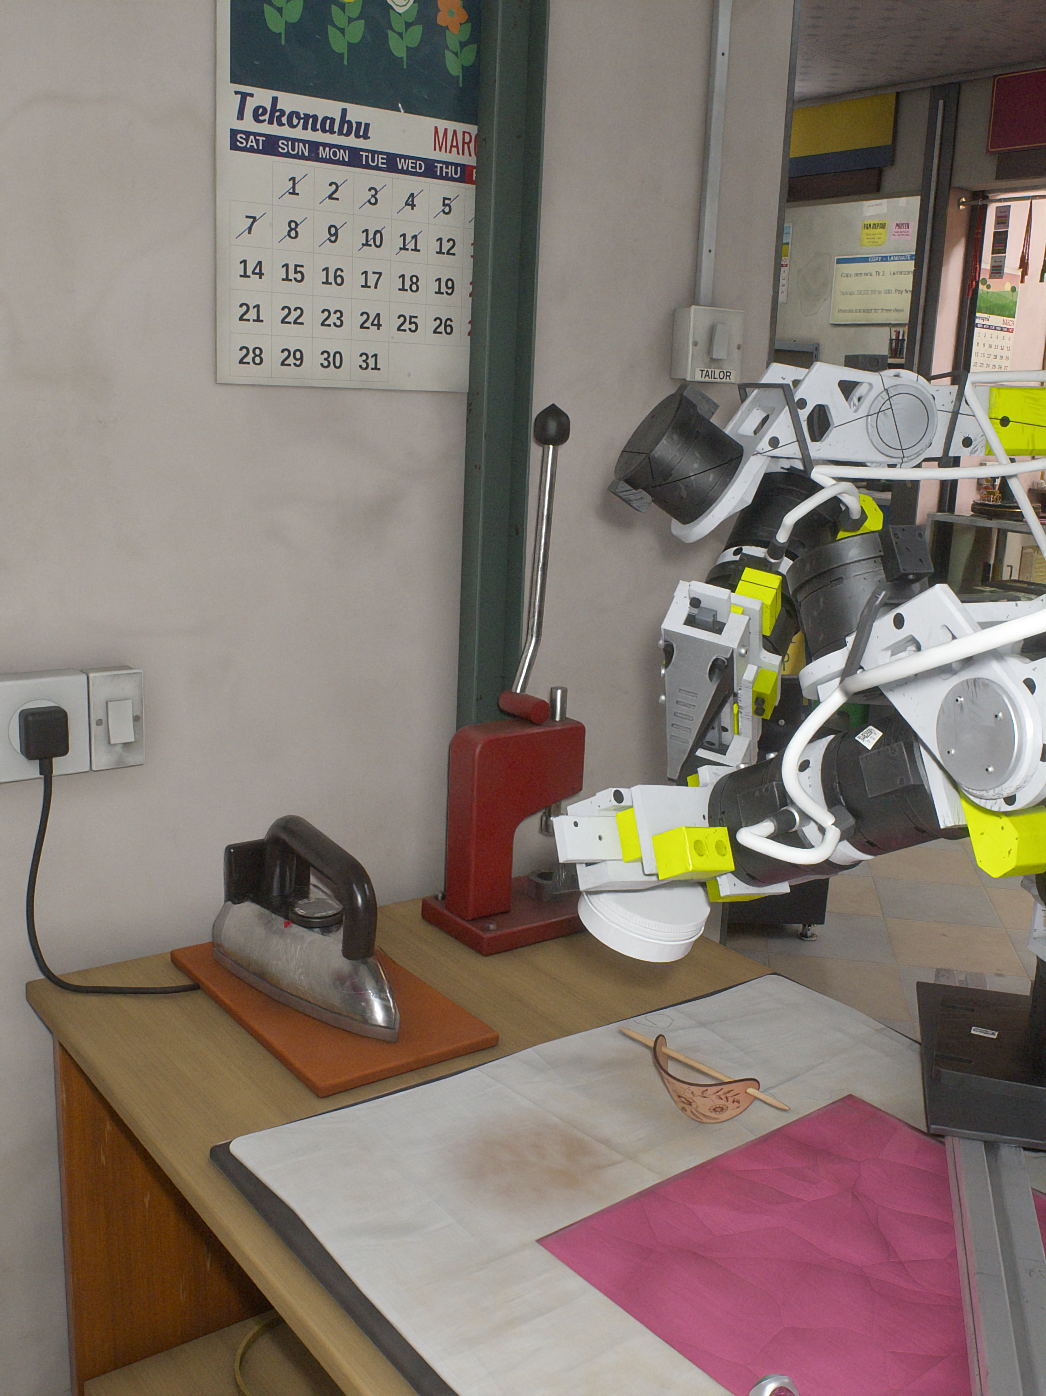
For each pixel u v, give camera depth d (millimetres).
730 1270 778
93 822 1178
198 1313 1294
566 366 1375
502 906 1276
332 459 1241
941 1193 862
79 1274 1208
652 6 1344
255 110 1125
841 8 3999
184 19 1078
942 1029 968
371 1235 797
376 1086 999
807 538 781
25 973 1169
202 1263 1284
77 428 1098
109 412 1111
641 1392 679
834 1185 867
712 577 777
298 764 1288
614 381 1415
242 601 1218
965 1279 754
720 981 1205
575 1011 1135
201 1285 1289
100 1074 1000
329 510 1250
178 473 1157
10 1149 1195
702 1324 731
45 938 1173
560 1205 836
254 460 1196
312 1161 871
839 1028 1088
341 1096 983
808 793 591
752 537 779
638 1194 849
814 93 5149
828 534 796
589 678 1482
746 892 637
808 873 622
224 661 1220
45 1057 1196
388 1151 886
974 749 492
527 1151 893
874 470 739
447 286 1270
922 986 1062
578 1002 1152
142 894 1220
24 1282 1230
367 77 1177
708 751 791
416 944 1256
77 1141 1179
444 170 1242
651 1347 713
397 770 1357
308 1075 989
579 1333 721
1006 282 5114
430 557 1327
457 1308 737
